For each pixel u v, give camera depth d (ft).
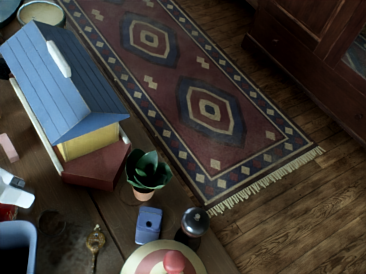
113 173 2.536
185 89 6.774
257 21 7.098
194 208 2.142
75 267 2.296
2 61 2.970
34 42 2.579
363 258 5.273
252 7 8.683
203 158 5.888
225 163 5.889
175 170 5.697
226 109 6.609
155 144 5.944
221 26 8.099
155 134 6.049
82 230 2.436
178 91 6.718
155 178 2.442
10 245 2.057
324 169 6.109
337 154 6.340
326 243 5.322
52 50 2.396
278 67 7.027
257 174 5.846
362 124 5.985
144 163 2.394
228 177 5.736
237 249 5.074
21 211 2.463
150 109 6.363
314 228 5.435
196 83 6.909
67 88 2.353
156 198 2.645
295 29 6.297
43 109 2.368
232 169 5.837
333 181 5.988
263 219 5.402
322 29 5.866
